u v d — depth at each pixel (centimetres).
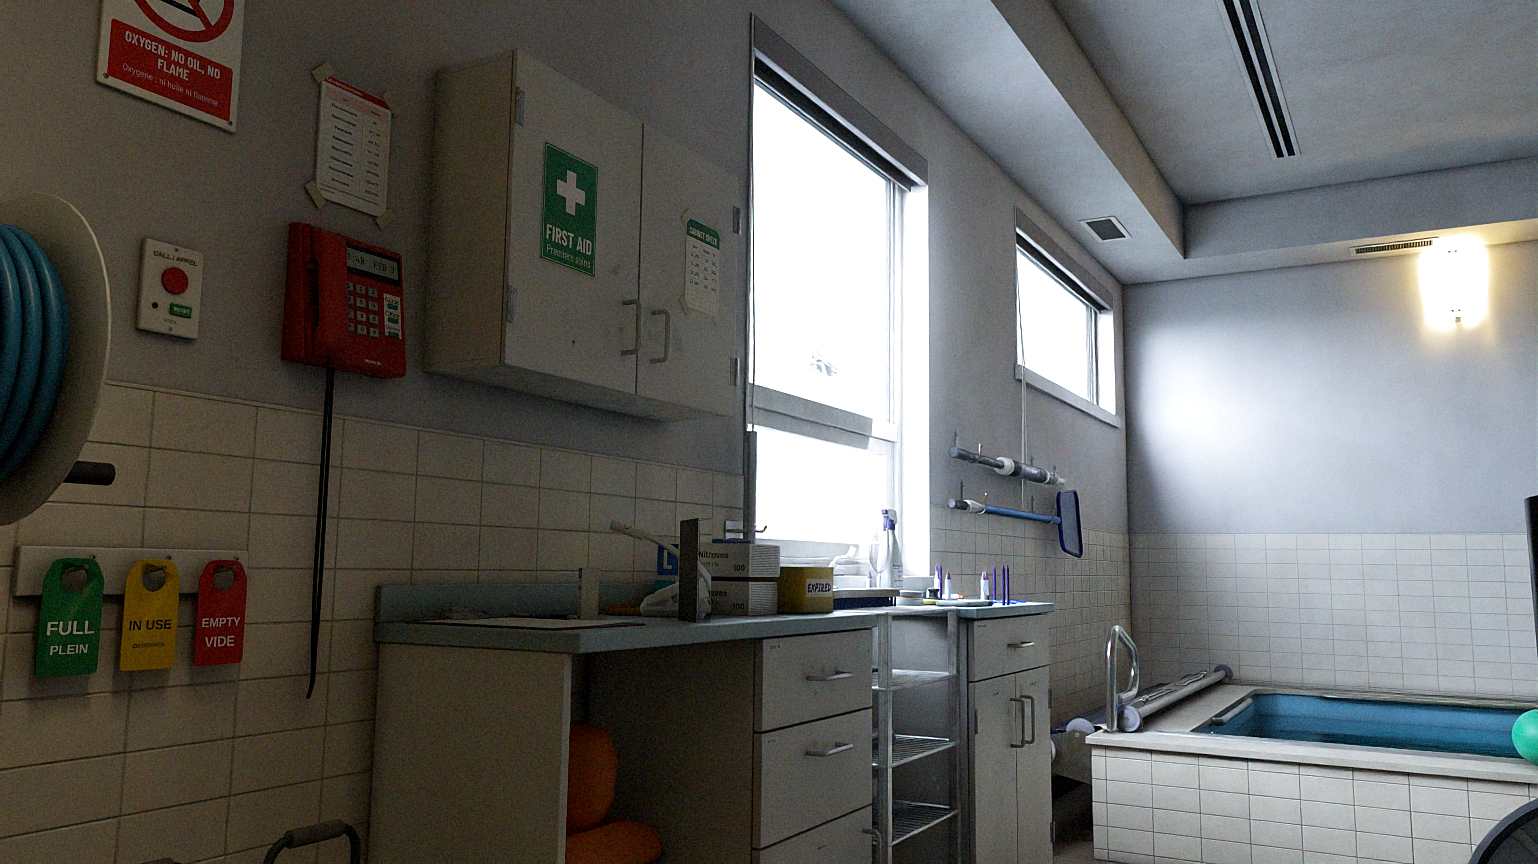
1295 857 370.7
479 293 190.6
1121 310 674.7
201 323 160.0
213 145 163.0
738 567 230.9
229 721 160.4
